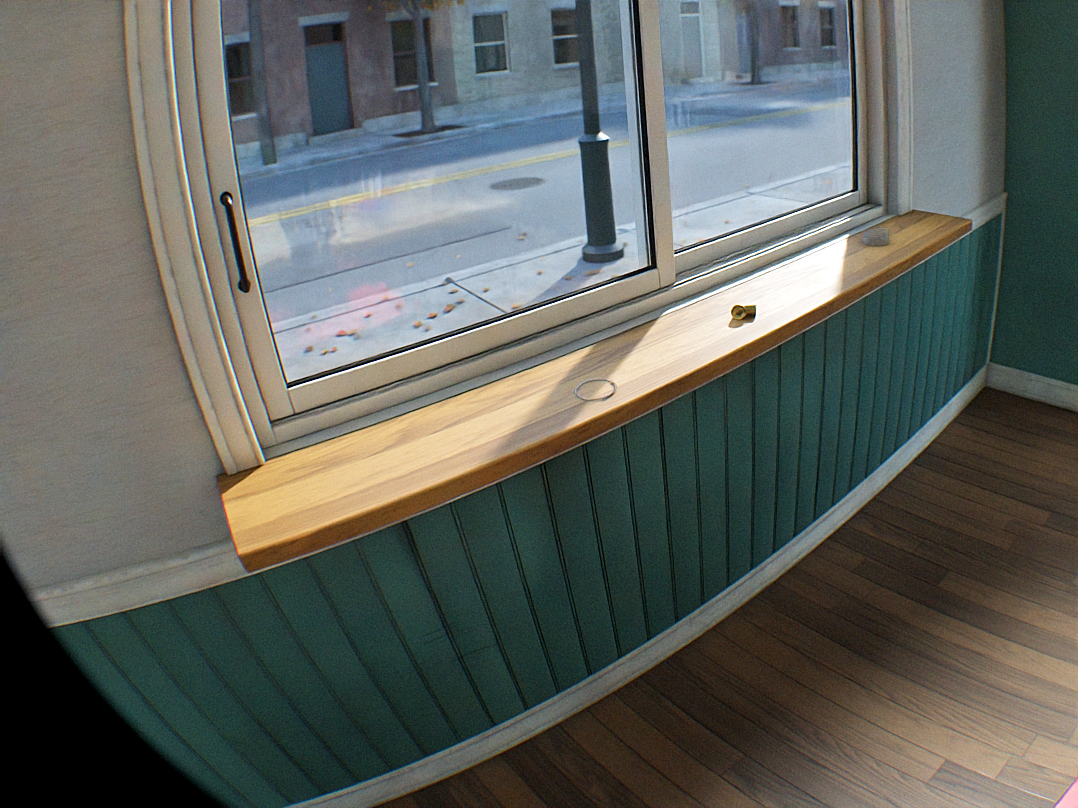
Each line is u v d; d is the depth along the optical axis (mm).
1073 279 2182
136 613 598
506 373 1035
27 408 514
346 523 664
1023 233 2323
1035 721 972
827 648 1379
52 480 533
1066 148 2116
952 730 1029
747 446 1460
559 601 1154
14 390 500
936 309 2037
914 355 1980
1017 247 2354
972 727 1020
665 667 1374
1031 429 2172
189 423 689
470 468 779
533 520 1086
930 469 2067
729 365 1068
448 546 975
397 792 915
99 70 562
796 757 1052
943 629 1359
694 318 1209
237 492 684
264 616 752
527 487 1069
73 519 551
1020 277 2364
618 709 1241
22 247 510
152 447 650
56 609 493
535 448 836
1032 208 2274
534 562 1100
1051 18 2042
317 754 798
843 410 1728
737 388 1398
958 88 1954
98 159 579
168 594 639
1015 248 2361
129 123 603
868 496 1956
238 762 680
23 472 499
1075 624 1228
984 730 999
